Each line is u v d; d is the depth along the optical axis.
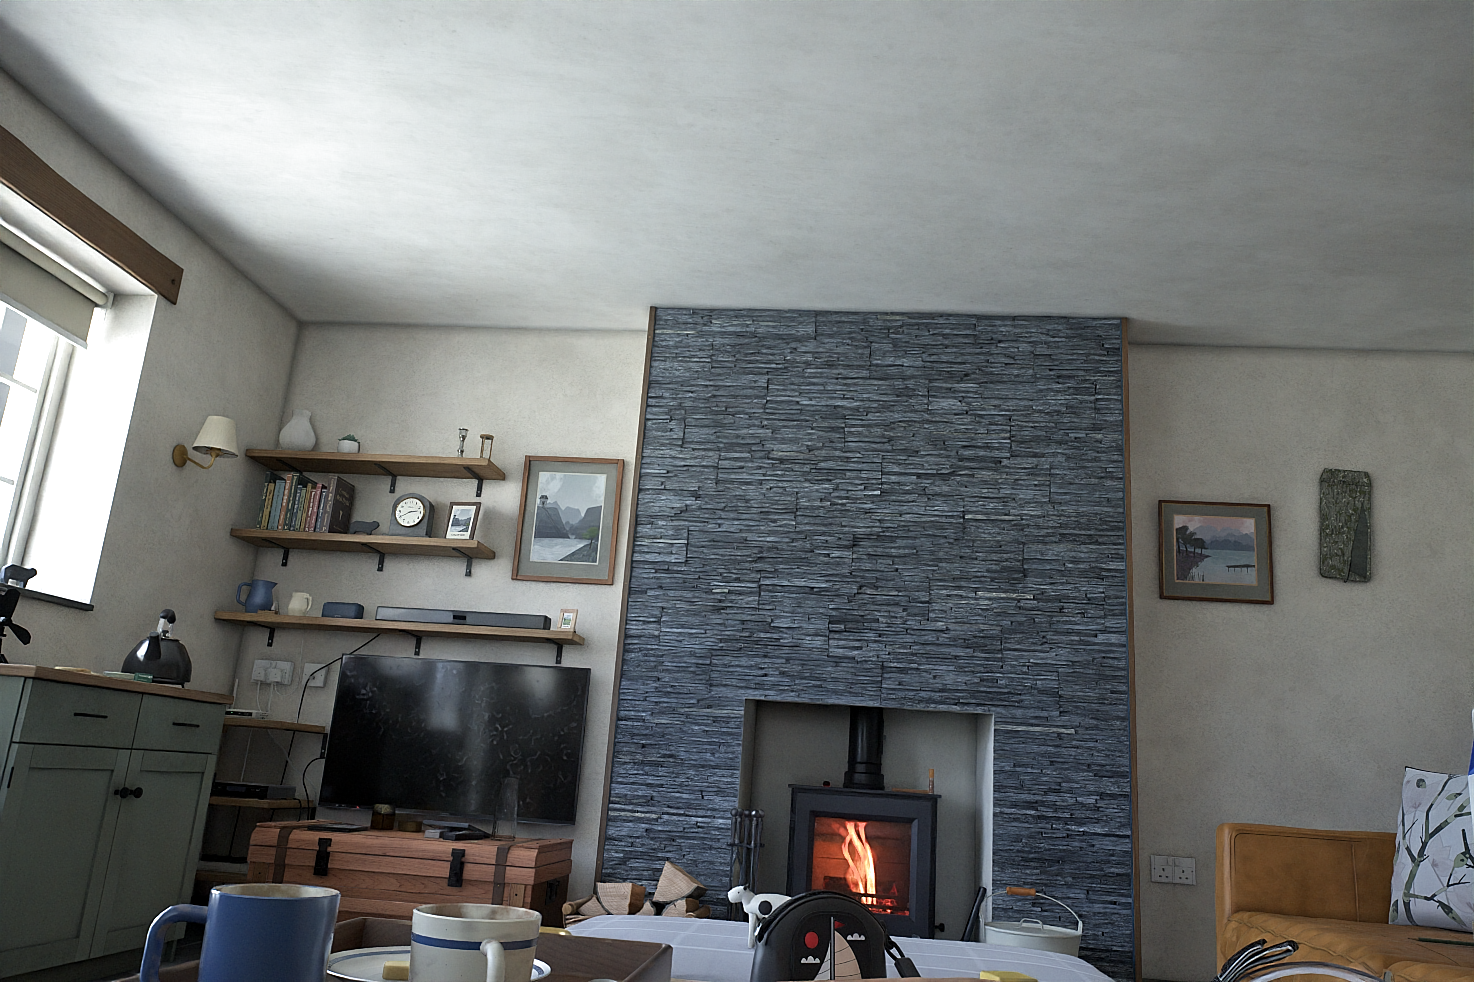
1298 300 3.847
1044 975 1.381
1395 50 2.578
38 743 2.748
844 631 3.885
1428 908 2.645
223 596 4.200
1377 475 4.085
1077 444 3.966
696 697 3.858
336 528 4.281
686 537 4.017
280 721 3.853
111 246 3.476
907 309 4.140
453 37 2.771
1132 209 3.341
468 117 3.110
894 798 3.922
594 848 4.003
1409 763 3.818
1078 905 3.575
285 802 3.899
